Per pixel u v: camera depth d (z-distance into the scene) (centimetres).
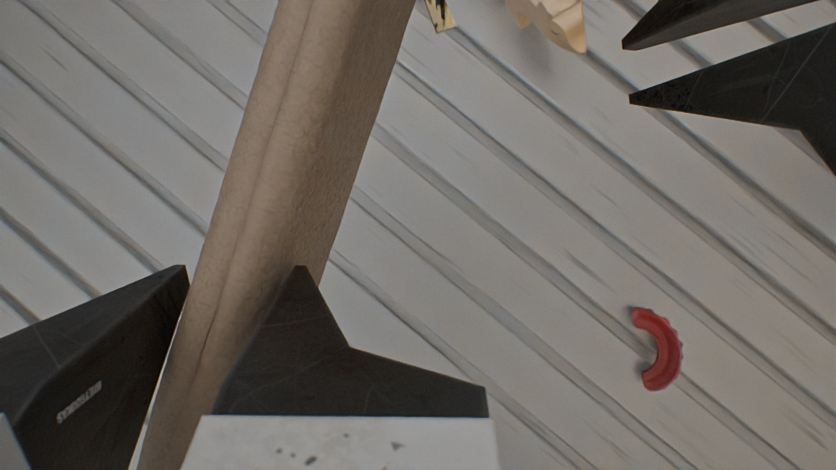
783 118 11.3
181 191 45.6
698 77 12.9
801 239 43.0
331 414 8.1
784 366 43.0
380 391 8.4
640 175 44.1
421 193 44.6
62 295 46.1
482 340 44.3
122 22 45.9
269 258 12.1
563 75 44.0
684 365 43.4
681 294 44.6
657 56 43.6
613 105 43.8
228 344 12.1
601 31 43.8
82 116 46.1
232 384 8.5
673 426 43.5
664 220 43.5
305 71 11.2
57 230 46.2
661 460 43.5
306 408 8.2
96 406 10.0
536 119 44.1
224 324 11.9
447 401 8.3
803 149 44.1
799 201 43.0
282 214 11.9
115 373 10.6
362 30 12.6
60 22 47.5
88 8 46.1
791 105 11.1
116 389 10.6
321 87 11.5
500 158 44.3
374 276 44.7
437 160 44.5
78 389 9.4
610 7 43.8
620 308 43.7
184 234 45.6
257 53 45.3
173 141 45.7
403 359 44.6
